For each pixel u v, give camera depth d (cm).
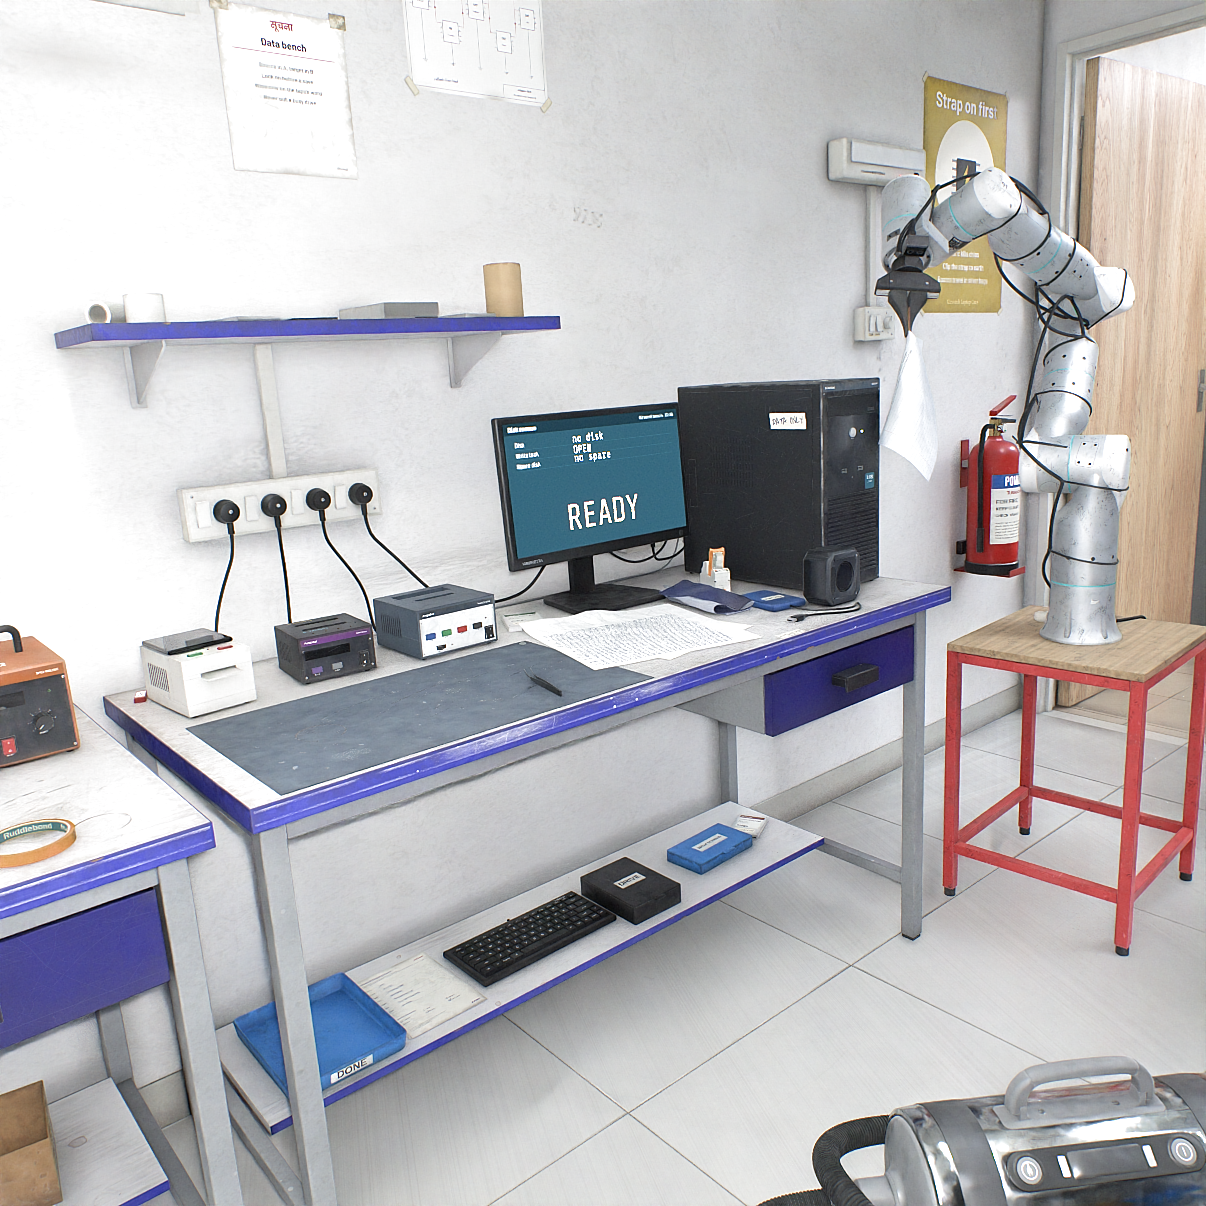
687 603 190.5
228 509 158.6
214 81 154.3
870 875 240.7
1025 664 205.6
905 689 202.1
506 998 174.7
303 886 182.3
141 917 108.9
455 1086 177.3
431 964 185.9
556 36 192.0
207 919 171.6
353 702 145.2
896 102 259.4
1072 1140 124.1
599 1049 184.8
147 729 139.1
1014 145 296.9
